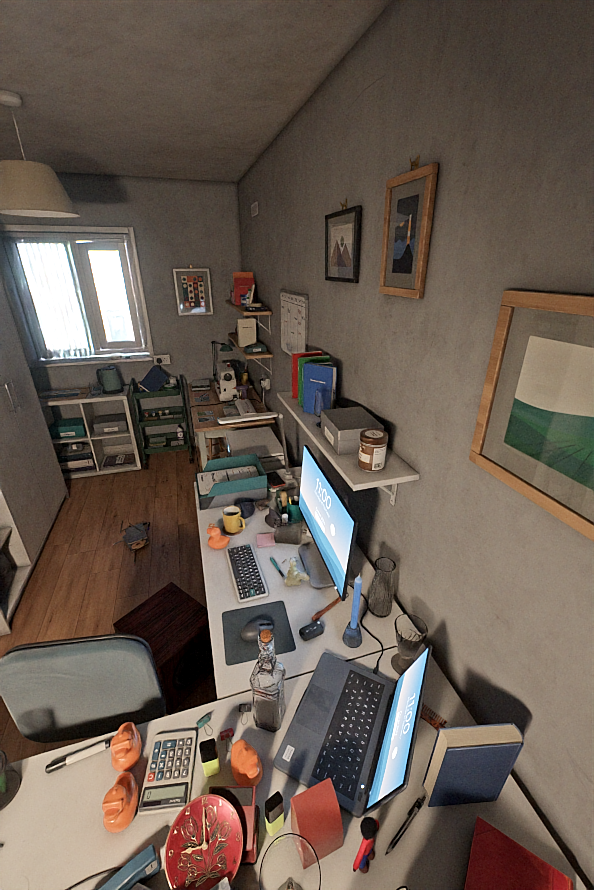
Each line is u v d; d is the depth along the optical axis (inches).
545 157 25.63
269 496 76.70
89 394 132.54
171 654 60.64
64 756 36.29
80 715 41.96
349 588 55.05
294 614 50.97
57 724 42.09
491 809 32.80
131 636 39.93
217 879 27.70
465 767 30.23
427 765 35.67
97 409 145.04
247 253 126.39
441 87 33.86
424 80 35.81
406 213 40.08
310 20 42.14
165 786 33.72
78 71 53.44
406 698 35.91
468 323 34.35
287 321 89.48
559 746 30.66
